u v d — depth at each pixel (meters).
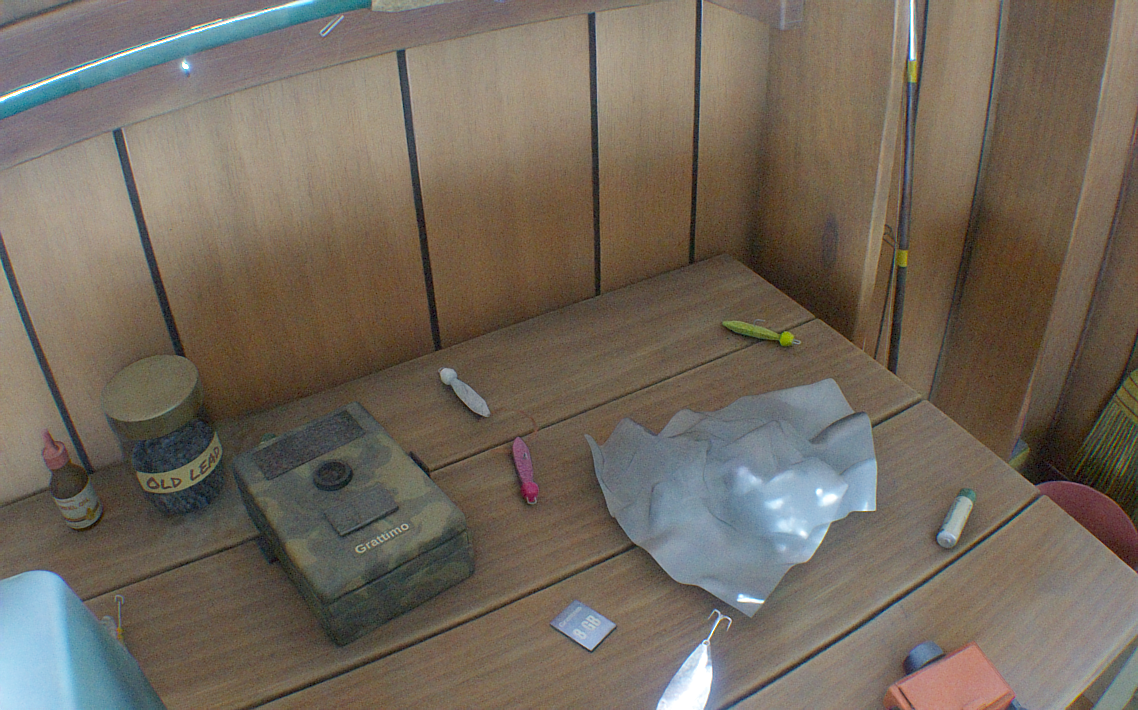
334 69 0.580
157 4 0.472
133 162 0.539
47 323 0.560
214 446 0.584
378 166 0.637
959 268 1.104
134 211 0.557
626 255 0.801
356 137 0.616
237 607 0.531
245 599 0.537
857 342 0.781
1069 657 0.463
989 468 0.603
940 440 0.630
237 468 0.556
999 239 1.028
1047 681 0.452
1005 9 0.894
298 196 0.617
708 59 0.731
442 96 0.632
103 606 0.527
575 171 0.726
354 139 0.616
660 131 0.747
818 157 0.736
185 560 0.564
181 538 0.579
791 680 0.477
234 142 0.571
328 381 0.711
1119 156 1.223
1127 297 1.347
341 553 0.496
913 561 0.541
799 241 0.798
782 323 0.757
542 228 0.740
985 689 0.432
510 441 0.657
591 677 0.489
